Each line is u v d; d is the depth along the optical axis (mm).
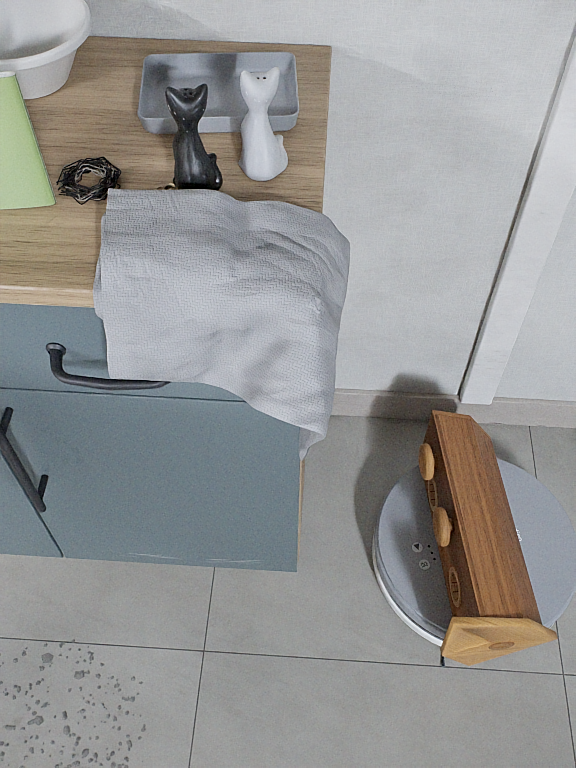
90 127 828
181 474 987
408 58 936
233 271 687
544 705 1245
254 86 701
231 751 1202
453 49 923
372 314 1325
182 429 897
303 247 713
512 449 1524
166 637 1304
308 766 1191
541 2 870
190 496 1036
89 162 780
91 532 1155
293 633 1310
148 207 705
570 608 1338
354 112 1002
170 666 1277
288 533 1114
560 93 942
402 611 1286
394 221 1150
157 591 1351
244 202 731
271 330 702
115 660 1282
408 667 1278
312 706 1242
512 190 1089
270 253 699
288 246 707
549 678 1269
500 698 1251
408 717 1233
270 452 927
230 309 687
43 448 954
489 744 1211
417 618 1245
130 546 1189
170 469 978
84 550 1213
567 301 1269
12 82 645
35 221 742
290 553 1173
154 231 691
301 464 987
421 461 1258
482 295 1269
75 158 797
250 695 1251
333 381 710
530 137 1016
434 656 1289
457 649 1151
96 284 692
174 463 964
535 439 1538
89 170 781
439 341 1374
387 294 1282
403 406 1527
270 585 1359
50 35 885
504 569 1140
